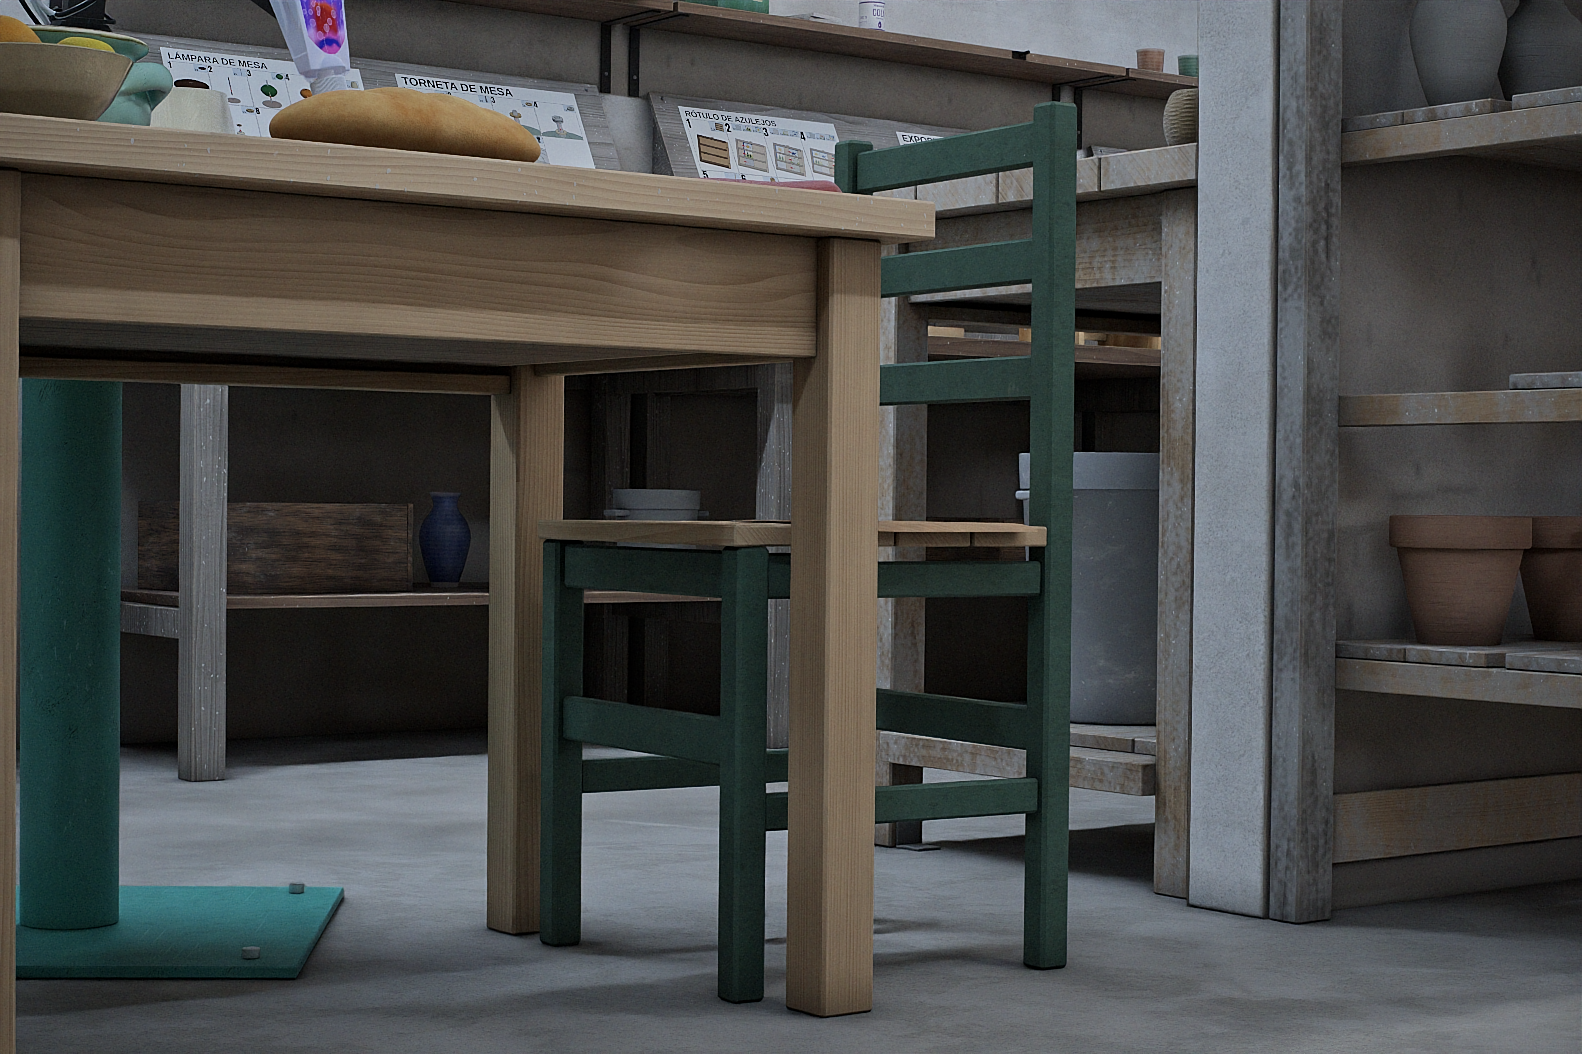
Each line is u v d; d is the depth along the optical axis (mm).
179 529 4396
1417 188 3175
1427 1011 2486
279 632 5189
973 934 2914
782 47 5896
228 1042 2288
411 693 5365
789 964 2470
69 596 2783
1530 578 3125
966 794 2643
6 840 1967
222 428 4377
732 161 5706
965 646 6242
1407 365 3169
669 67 5717
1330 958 2777
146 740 5026
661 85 5705
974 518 5752
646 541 2624
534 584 2879
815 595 2439
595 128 5525
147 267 2048
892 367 2928
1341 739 3109
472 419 5441
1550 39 3058
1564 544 3073
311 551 4709
